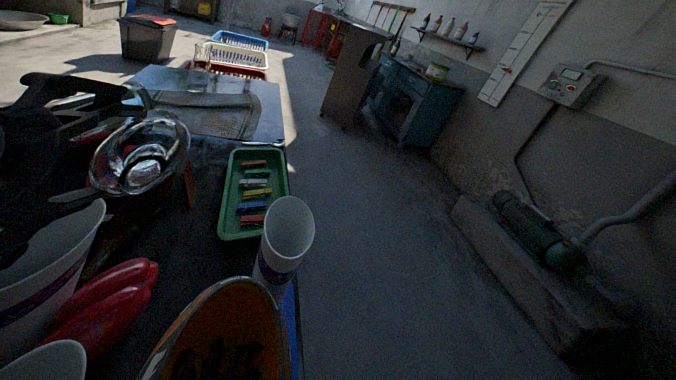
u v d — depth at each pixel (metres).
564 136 1.451
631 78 1.297
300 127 2.011
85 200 0.217
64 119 0.201
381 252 1.226
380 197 1.558
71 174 0.492
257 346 0.316
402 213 1.499
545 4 1.657
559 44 1.557
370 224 1.348
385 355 0.915
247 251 0.446
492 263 1.366
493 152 1.757
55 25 2.429
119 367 0.318
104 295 0.306
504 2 1.923
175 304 0.368
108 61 2.125
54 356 0.228
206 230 0.458
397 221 1.431
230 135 0.707
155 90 0.814
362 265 1.139
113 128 0.515
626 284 1.230
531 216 1.346
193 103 0.783
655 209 1.187
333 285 1.032
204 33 3.699
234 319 0.334
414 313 1.054
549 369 1.093
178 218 0.464
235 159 0.619
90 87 0.199
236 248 0.445
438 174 2.031
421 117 2.055
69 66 1.913
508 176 1.653
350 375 0.847
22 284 0.256
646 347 1.188
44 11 2.506
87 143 0.486
